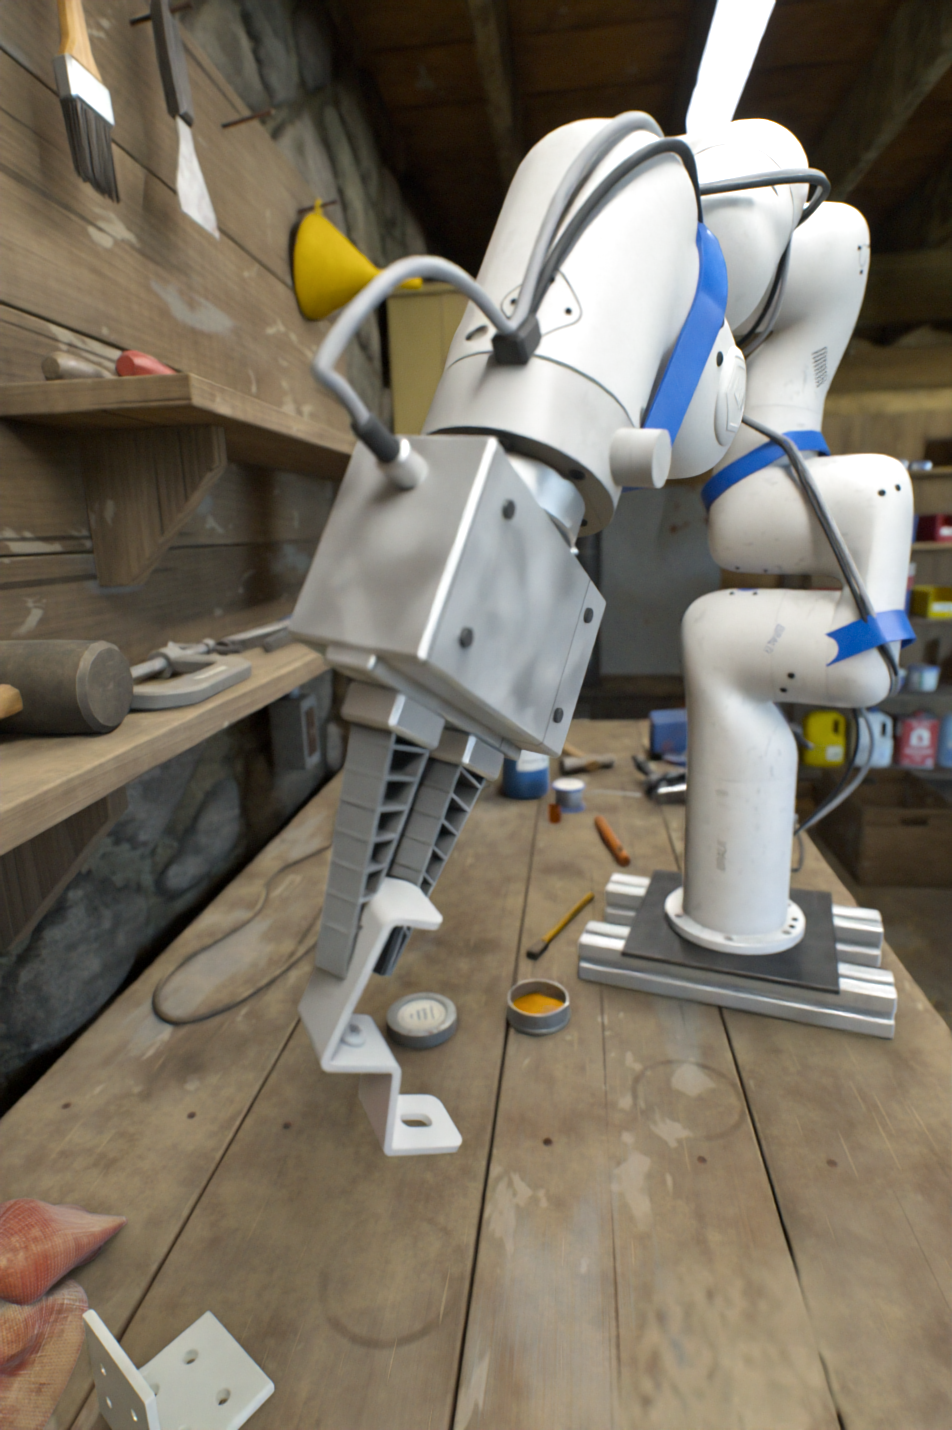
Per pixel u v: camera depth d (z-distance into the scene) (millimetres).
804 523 599
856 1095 565
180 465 626
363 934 233
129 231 708
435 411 259
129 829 765
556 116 1865
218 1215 481
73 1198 497
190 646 752
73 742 462
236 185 930
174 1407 371
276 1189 499
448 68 1662
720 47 1177
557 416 242
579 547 3260
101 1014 710
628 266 255
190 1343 400
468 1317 416
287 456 877
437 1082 592
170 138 779
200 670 613
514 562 236
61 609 614
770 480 615
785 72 1712
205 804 926
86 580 645
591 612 293
